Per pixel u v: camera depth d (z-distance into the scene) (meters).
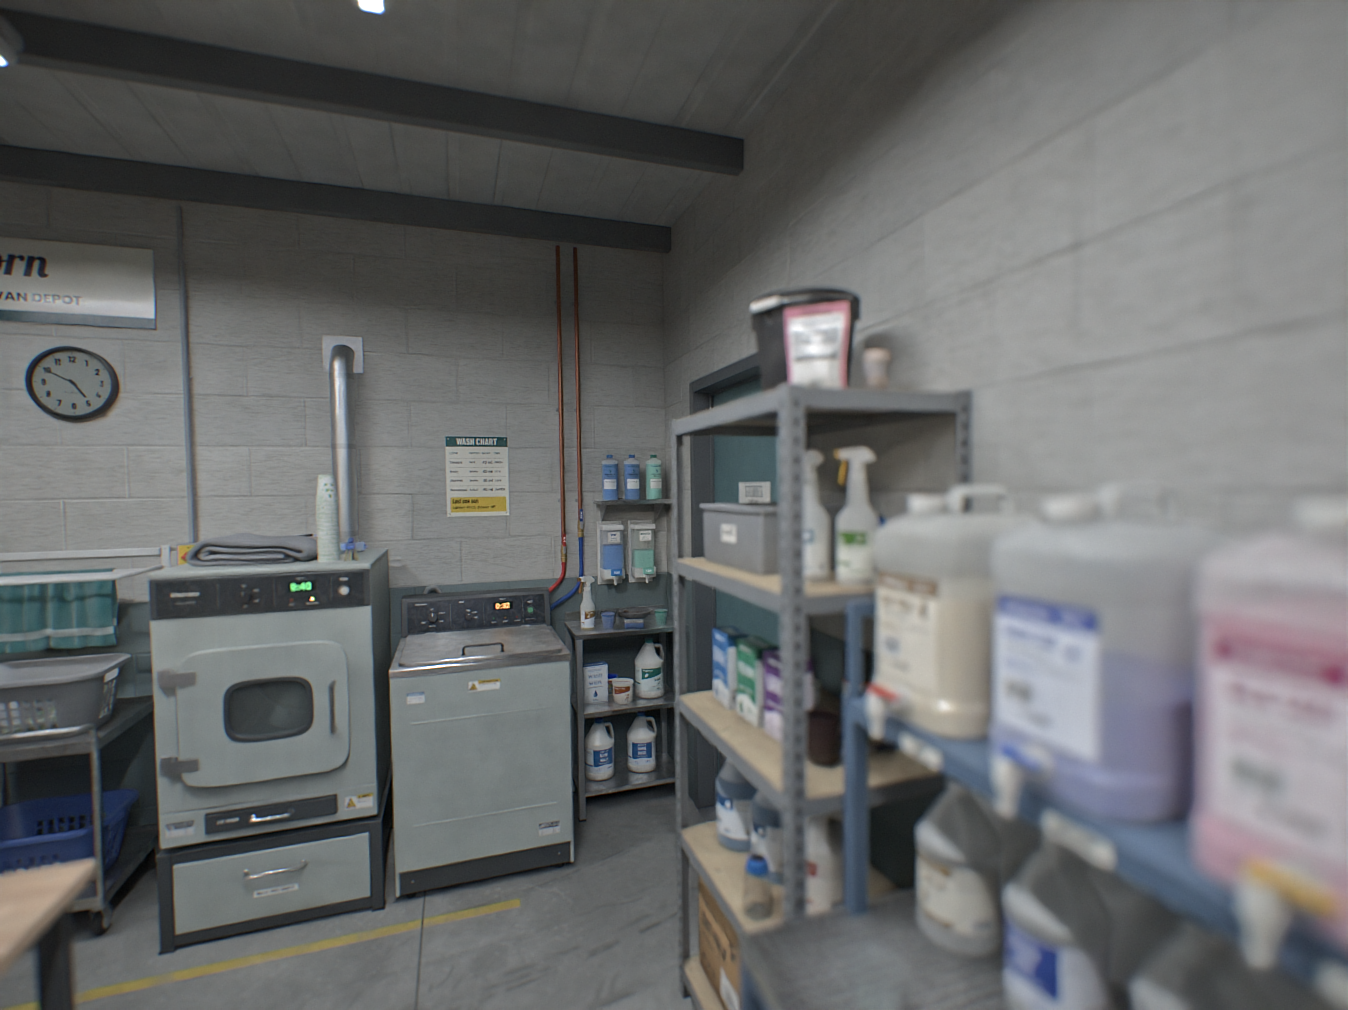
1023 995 1.015
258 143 2.520
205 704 2.228
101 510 2.755
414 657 2.553
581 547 3.383
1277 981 0.886
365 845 2.448
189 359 2.841
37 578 2.443
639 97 2.263
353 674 2.412
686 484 3.257
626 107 2.324
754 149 2.446
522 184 2.890
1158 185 1.058
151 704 2.693
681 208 3.162
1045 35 1.250
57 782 2.732
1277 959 0.618
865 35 1.785
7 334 2.640
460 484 3.217
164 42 1.921
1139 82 1.083
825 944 1.266
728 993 1.815
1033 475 1.300
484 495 3.256
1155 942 1.042
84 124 2.375
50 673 2.564
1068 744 0.850
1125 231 1.114
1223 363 0.975
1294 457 0.895
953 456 1.507
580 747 3.085
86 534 2.741
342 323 3.031
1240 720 0.662
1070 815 0.828
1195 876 0.697
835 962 1.166
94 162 2.594
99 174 2.600
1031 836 1.265
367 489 3.086
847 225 1.887
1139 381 1.095
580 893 2.553
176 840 2.246
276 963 2.196
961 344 1.476
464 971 2.148
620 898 2.518
